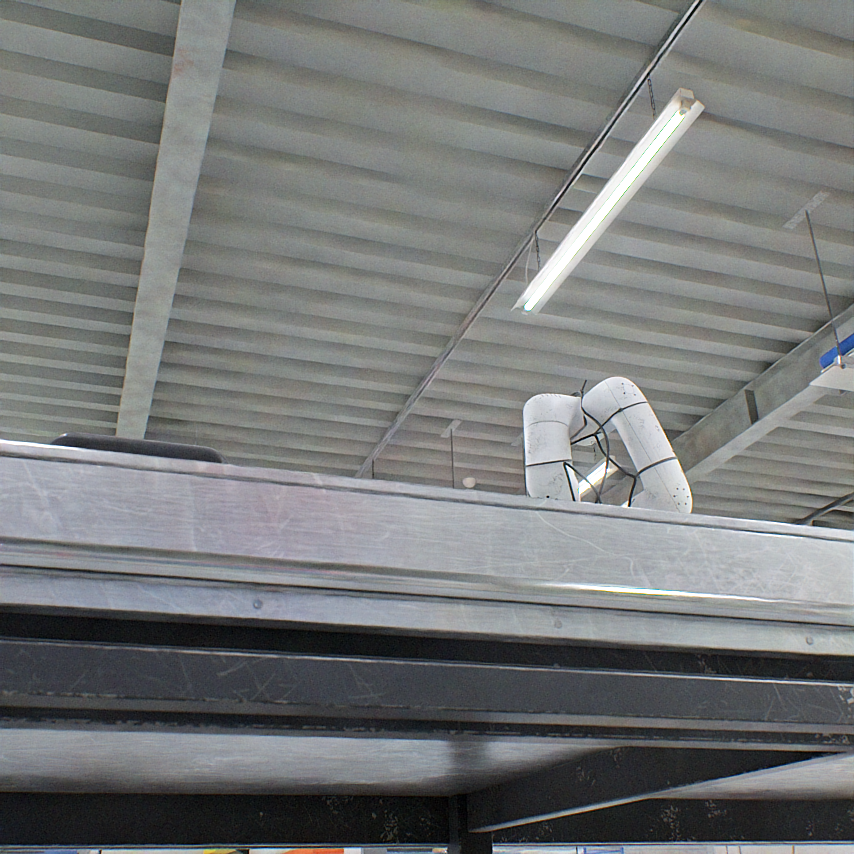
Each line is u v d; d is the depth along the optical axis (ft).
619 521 3.039
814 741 3.163
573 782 5.810
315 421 23.923
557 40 13.388
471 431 24.251
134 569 2.389
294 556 2.661
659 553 3.036
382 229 16.988
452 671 2.511
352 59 13.594
